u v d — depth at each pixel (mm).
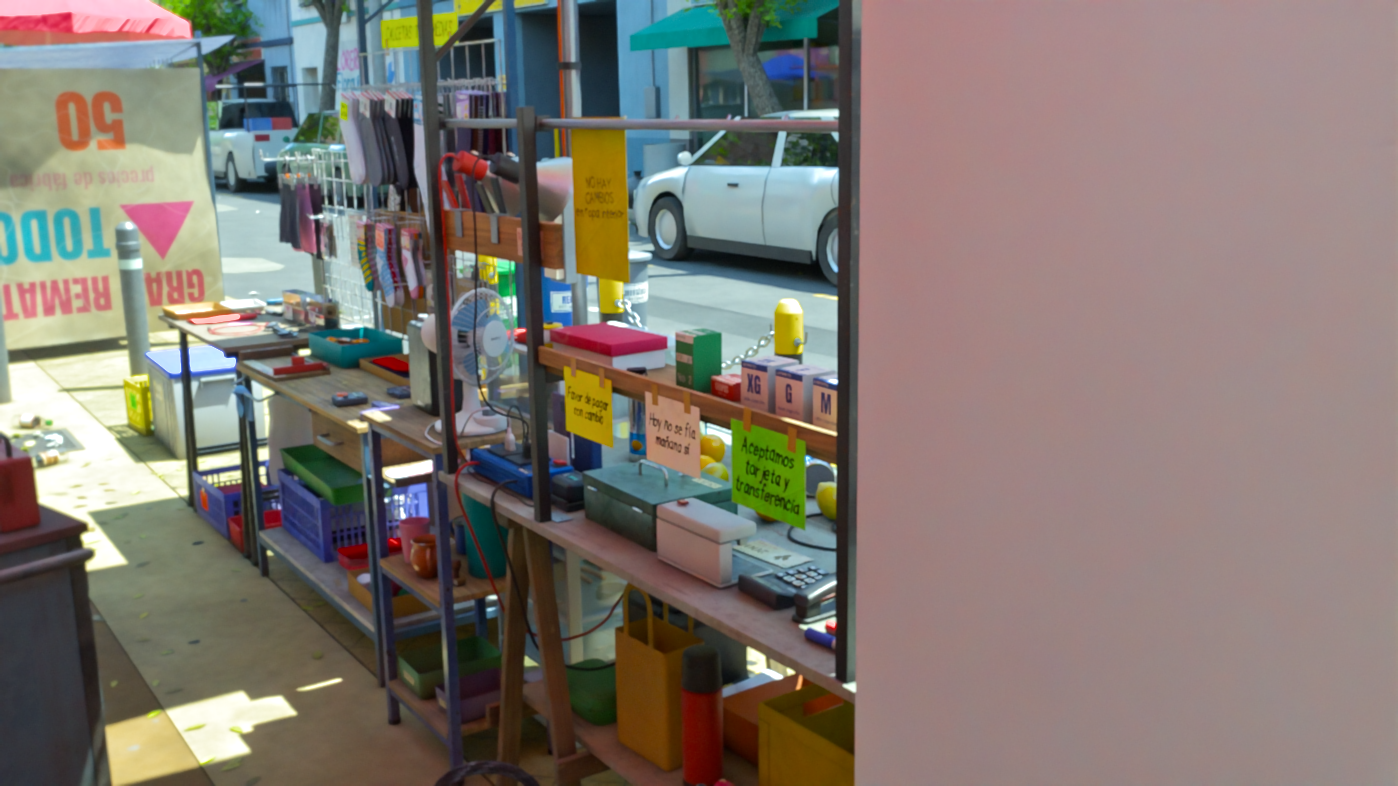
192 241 8673
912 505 1054
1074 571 930
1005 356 954
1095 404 895
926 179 993
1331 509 769
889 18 1001
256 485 4335
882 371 1061
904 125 1004
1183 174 817
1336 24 728
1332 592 776
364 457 3407
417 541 3117
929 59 974
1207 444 830
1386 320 728
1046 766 976
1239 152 785
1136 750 907
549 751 3159
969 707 1033
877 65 1018
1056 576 944
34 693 2473
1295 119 754
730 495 2341
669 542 2196
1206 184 805
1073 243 892
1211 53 791
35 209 8158
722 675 2859
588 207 2264
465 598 2982
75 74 8129
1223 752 851
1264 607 813
